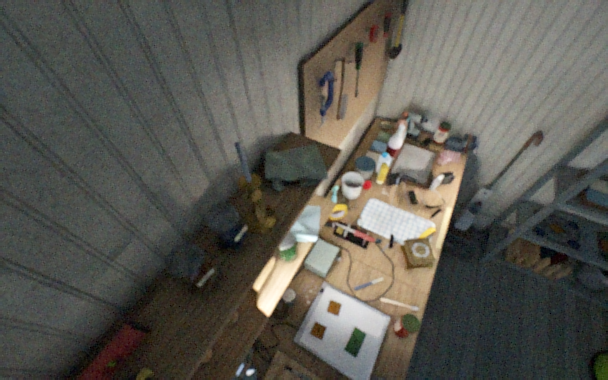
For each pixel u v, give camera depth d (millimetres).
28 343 405
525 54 1406
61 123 335
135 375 473
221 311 555
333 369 1086
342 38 940
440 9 1450
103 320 515
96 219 424
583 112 1459
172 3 398
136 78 395
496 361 1804
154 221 532
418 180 1668
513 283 2118
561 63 1361
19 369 408
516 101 1580
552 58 1364
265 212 675
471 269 2197
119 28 351
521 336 1891
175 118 482
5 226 326
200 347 516
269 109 742
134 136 426
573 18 1230
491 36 1423
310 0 713
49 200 356
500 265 2211
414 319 1058
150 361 504
